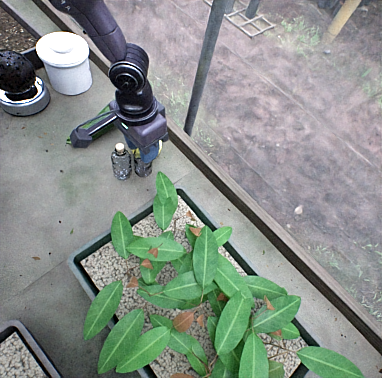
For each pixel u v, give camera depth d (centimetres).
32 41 66.8
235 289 38.8
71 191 55.5
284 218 151.4
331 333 50.7
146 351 35.6
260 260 55.2
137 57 35.3
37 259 48.5
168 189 47.3
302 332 45.3
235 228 57.3
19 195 53.6
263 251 56.2
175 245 42.1
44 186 55.3
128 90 36.9
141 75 35.4
